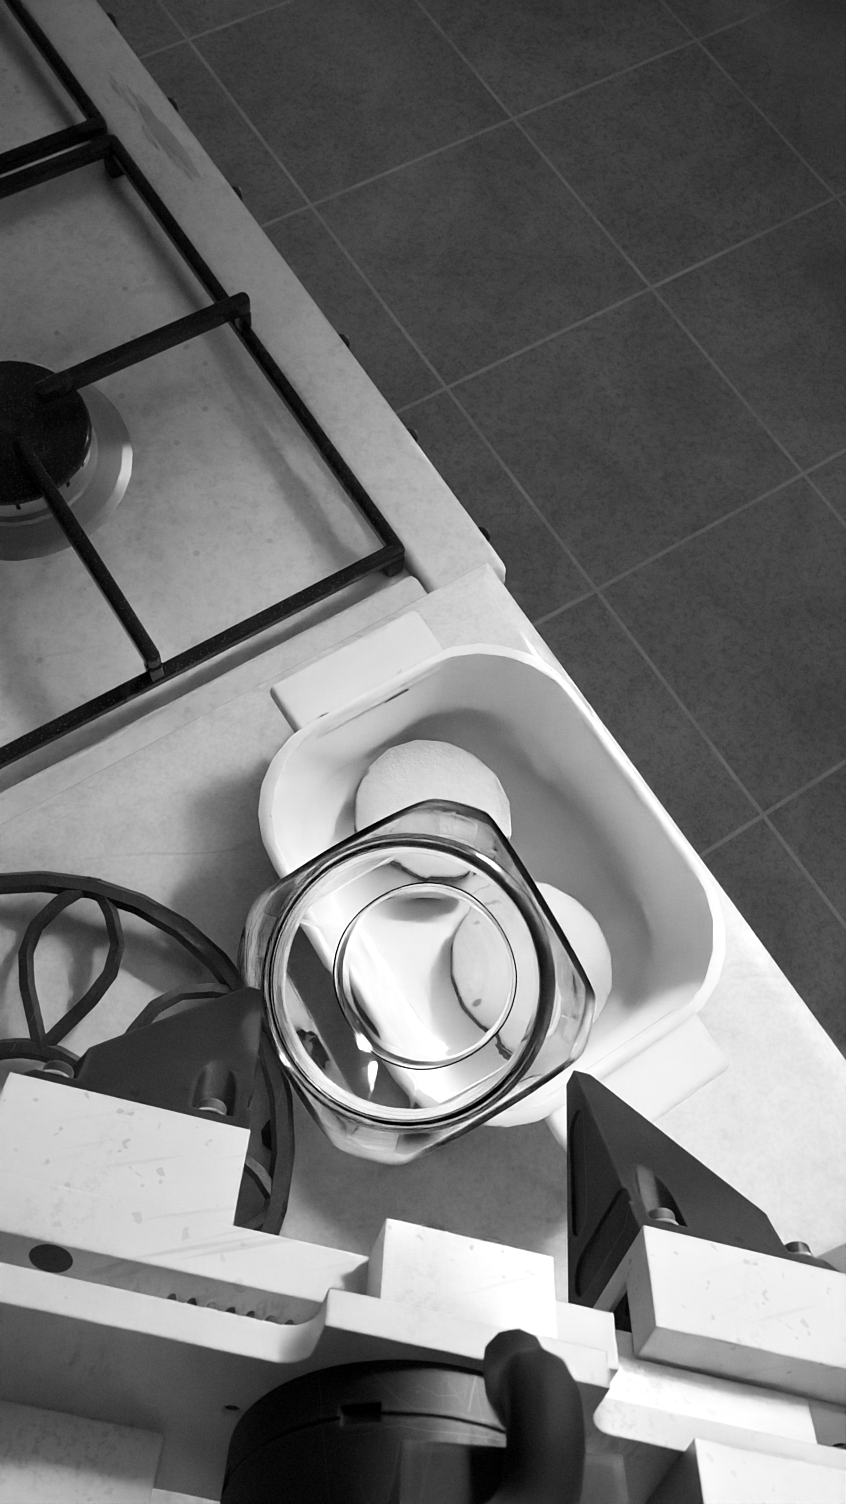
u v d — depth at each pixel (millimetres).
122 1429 202
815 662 1572
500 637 533
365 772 502
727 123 1874
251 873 488
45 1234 197
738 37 1938
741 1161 468
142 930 476
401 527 596
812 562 1623
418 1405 185
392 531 580
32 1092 219
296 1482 180
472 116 1831
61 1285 192
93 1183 208
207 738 505
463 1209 453
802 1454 206
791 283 1779
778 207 1826
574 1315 214
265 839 452
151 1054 245
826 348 1745
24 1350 193
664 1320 220
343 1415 187
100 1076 231
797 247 1803
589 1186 268
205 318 587
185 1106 230
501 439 1643
